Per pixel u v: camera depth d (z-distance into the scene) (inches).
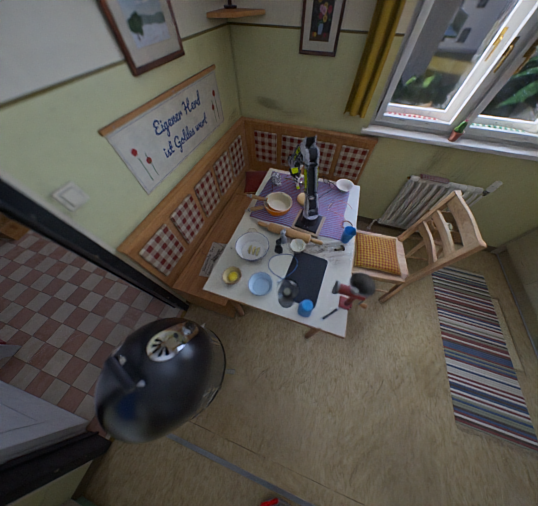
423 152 56.30
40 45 20.27
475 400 50.51
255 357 55.90
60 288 67.33
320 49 45.27
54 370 53.77
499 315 63.15
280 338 58.79
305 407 49.64
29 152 21.46
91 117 25.97
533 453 45.15
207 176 51.20
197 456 44.56
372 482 42.50
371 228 83.77
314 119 58.31
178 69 36.89
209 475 42.92
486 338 58.98
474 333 59.77
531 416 48.96
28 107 20.55
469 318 62.32
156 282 46.56
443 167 57.86
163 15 31.03
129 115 30.14
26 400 47.30
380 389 51.87
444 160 56.27
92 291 66.80
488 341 58.51
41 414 44.09
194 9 36.86
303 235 41.46
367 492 41.69
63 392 51.03
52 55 21.24
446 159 55.90
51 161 23.35
